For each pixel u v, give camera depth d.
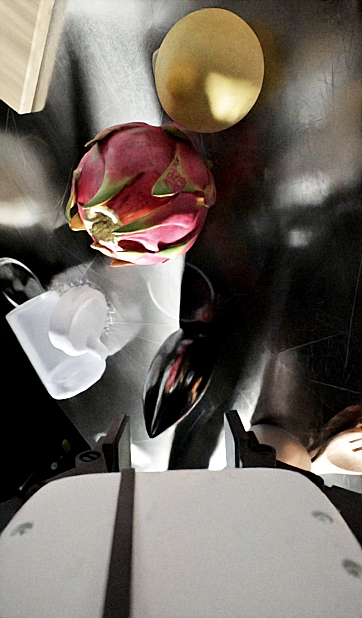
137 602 0.069
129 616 0.058
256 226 0.282
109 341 0.432
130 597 0.062
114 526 0.087
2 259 0.424
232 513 0.097
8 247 0.408
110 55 0.254
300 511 0.099
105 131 0.202
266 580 0.074
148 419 0.287
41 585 0.075
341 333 0.306
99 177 0.193
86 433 0.585
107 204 0.185
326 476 0.416
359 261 0.267
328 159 0.238
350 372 0.324
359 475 0.394
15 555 0.086
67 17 0.251
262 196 0.268
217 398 0.413
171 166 0.191
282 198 0.263
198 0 0.218
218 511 0.097
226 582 0.073
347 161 0.234
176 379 0.299
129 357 0.434
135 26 0.238
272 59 0.220
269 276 0.302
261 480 0.116
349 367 0.321
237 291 0.323
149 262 0.222
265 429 0.387
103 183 0.185
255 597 0.070
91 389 0.506
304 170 0.247
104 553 0.082
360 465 0.366
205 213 0.229
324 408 0.359
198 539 0.086
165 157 0.194
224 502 0.102
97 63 0.260
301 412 0.375
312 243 0.273
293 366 0.345
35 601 0.071
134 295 0.374
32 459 1.163
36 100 0.295
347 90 0.214
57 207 0.348
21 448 1.249
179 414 0.292
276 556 0.081
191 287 0.340
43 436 1.256
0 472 1.177
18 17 0.250
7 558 0.085
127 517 0.091
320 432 0.380
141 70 0.252
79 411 0.554
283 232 0.277
